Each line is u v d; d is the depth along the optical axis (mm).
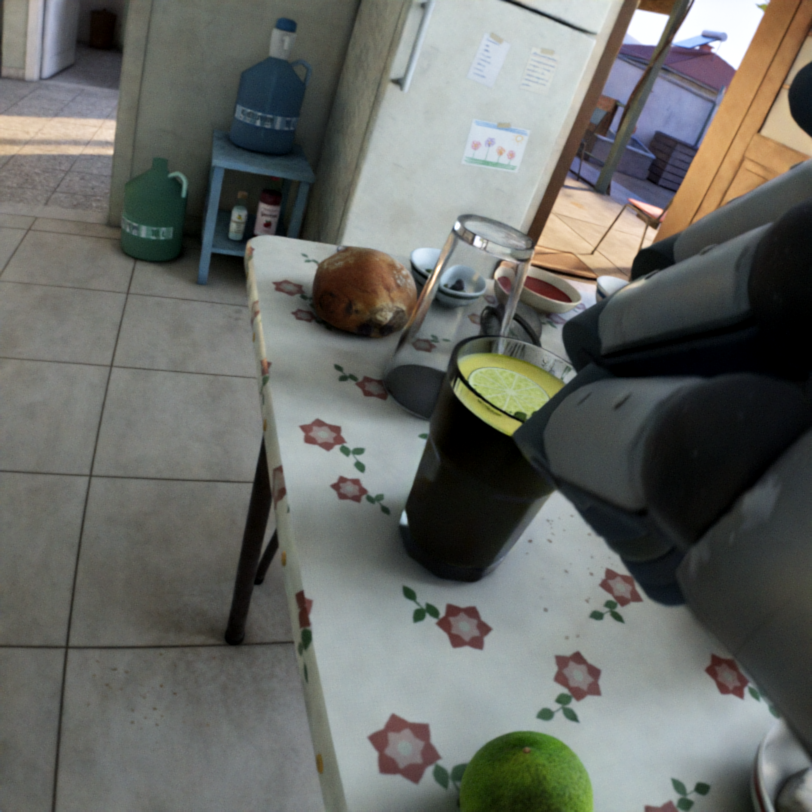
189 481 1321
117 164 2082
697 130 9136
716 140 2877
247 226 2211
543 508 423
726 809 264
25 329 1558
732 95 2770
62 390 1417
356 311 518
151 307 1842
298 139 2231
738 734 305
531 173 1883
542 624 336
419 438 446
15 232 1970
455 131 1730
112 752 815
